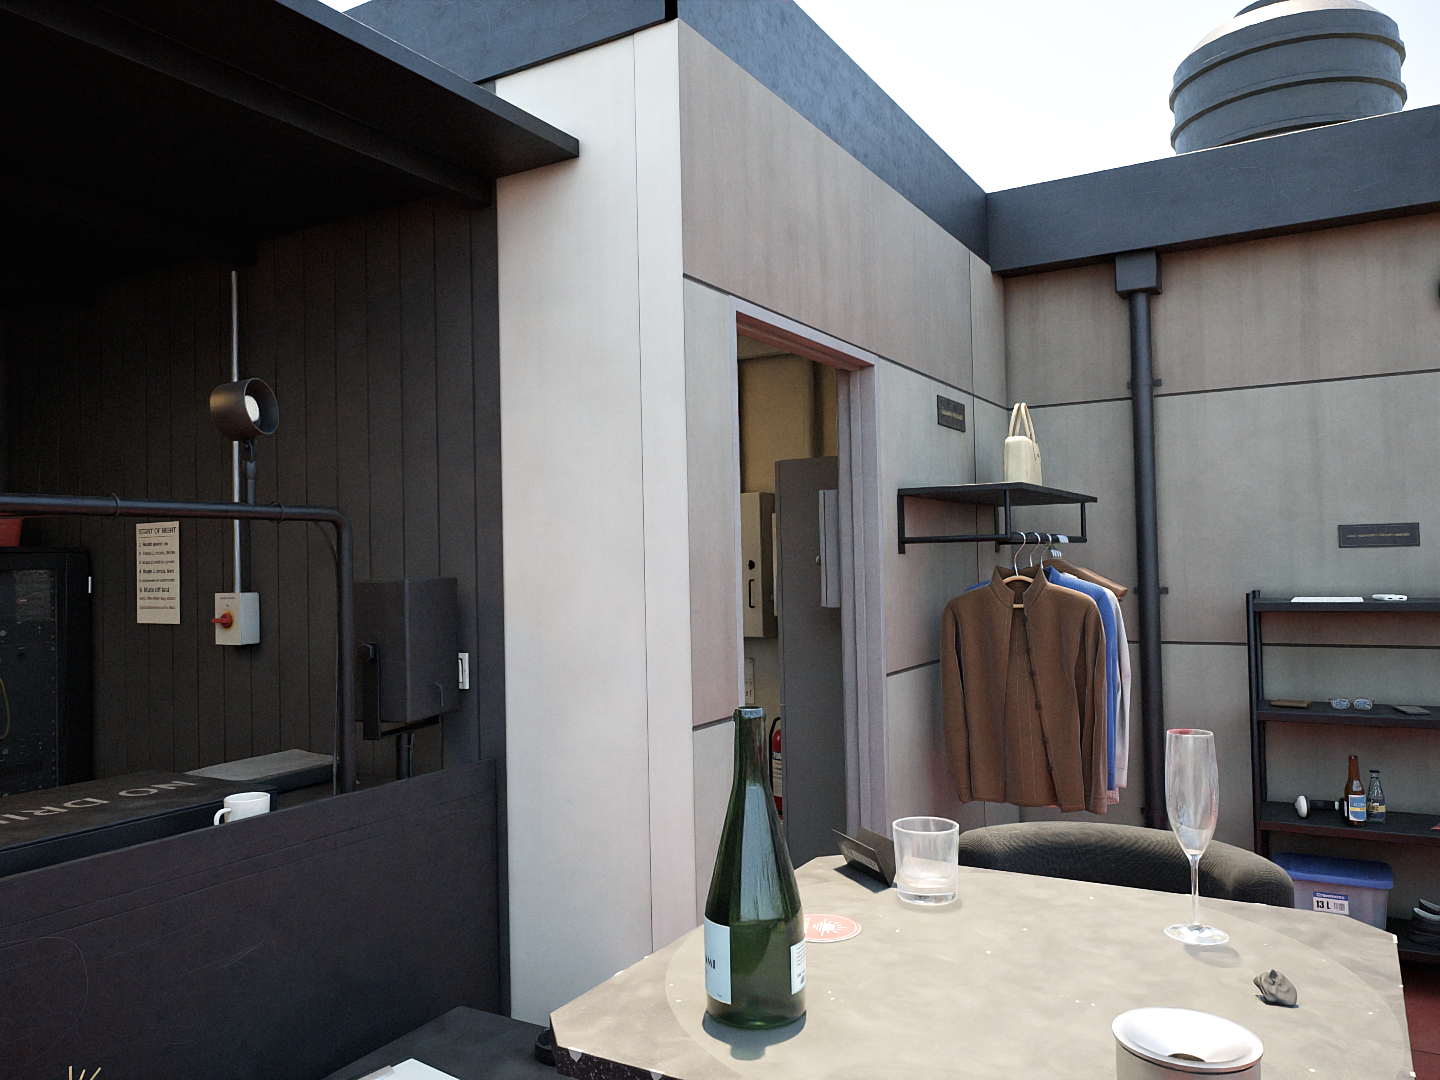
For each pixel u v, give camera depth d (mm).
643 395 2299
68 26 1686
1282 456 3900
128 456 3273
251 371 2975
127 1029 1728
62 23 1678
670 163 2269
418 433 2642
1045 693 3146
